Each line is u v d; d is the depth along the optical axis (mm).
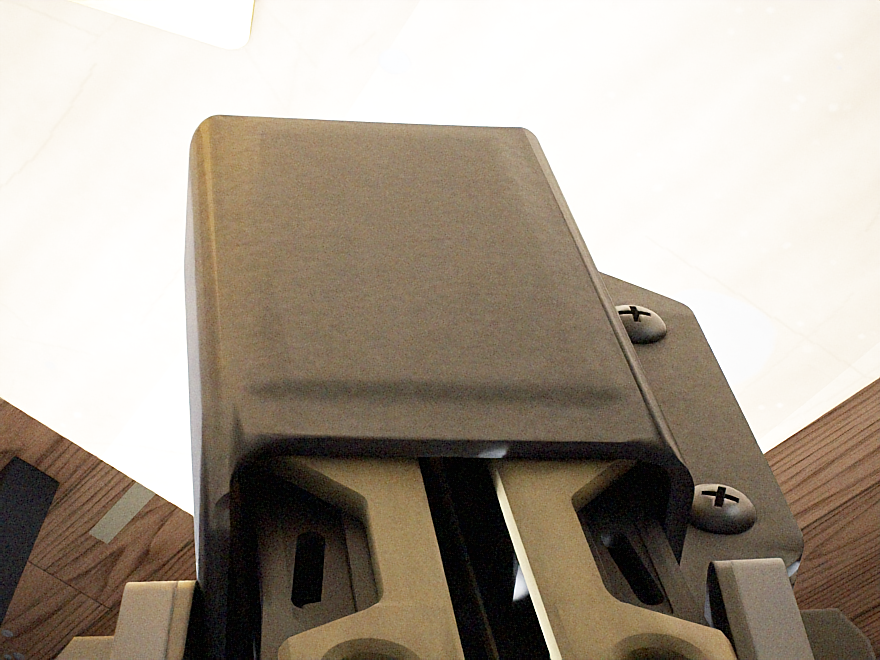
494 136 245
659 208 380
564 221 226
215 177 227
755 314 396
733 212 378
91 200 407
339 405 183
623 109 364
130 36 373
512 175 234
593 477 181
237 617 188
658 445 182
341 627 156
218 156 232
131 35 373
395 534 169
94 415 458
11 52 381
